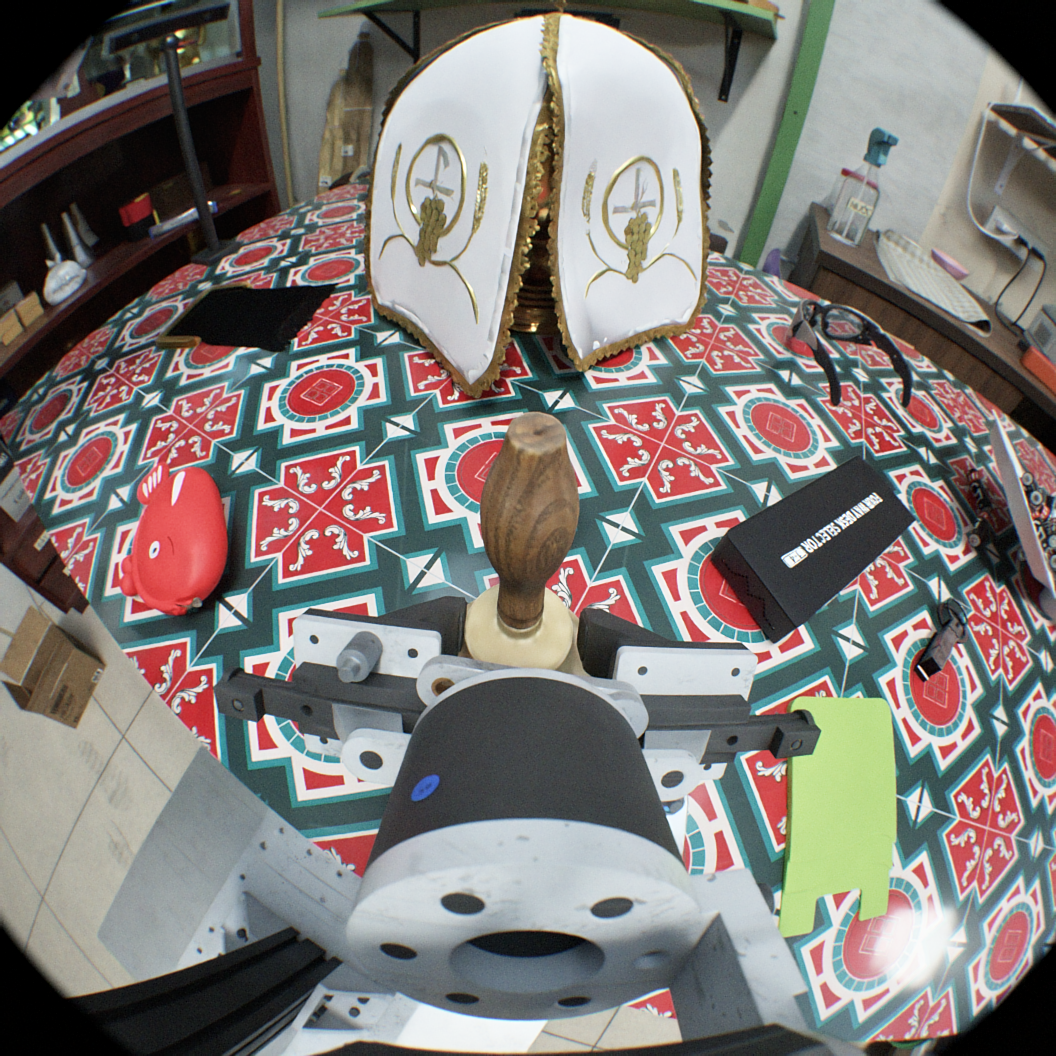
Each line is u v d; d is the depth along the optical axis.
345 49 0.880
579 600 0.253
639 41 0.210
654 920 0.050
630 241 0.305
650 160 0.263
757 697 0.226
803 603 0.227
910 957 0.130
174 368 0.352
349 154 1.100
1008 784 0.182
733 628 0.248
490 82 0.197
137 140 0.689
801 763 0.200
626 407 0.342
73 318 0.827
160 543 0.210
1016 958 0.098
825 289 0.613
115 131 0.436
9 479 0.603
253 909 0.282
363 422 0.317
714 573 0.267
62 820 0.583
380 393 0.335
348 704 0.114
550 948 0.061
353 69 0.897
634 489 0.298
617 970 0.053
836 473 0.284
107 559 0.239
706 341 0.407
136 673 0.835
